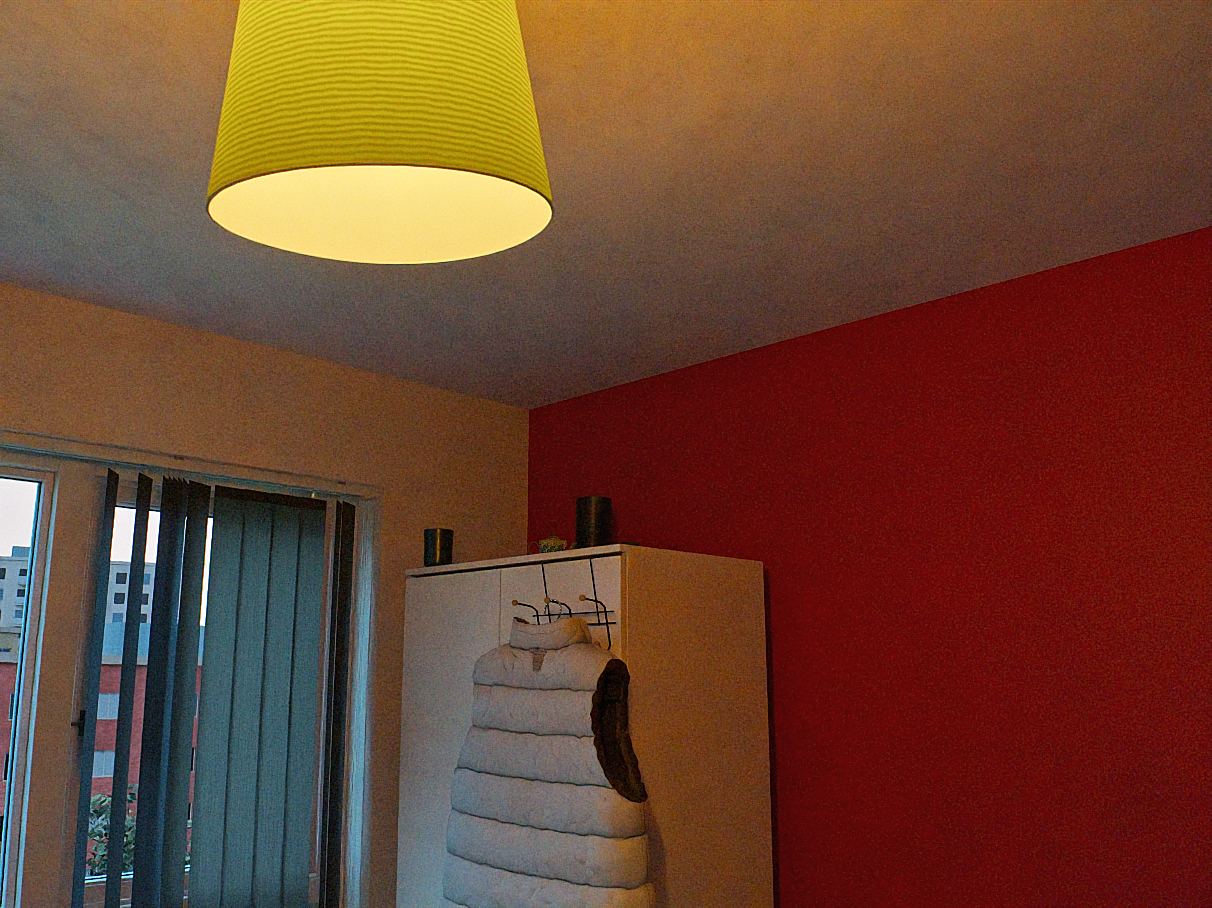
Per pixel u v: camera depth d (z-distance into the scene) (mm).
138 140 1588
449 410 3046
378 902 2605
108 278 2156
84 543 2339
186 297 2275
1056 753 1963
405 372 2870
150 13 1273
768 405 2607
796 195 1802
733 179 1742
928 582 2217
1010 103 1496
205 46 1347
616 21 1309
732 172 1718
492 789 2006
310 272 2140
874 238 1982
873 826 2215
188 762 2370
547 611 2198
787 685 2433
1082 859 1894
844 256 2070
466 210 878
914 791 2161
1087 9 1270
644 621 2089
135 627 2328
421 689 2476
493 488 3126
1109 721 1902
